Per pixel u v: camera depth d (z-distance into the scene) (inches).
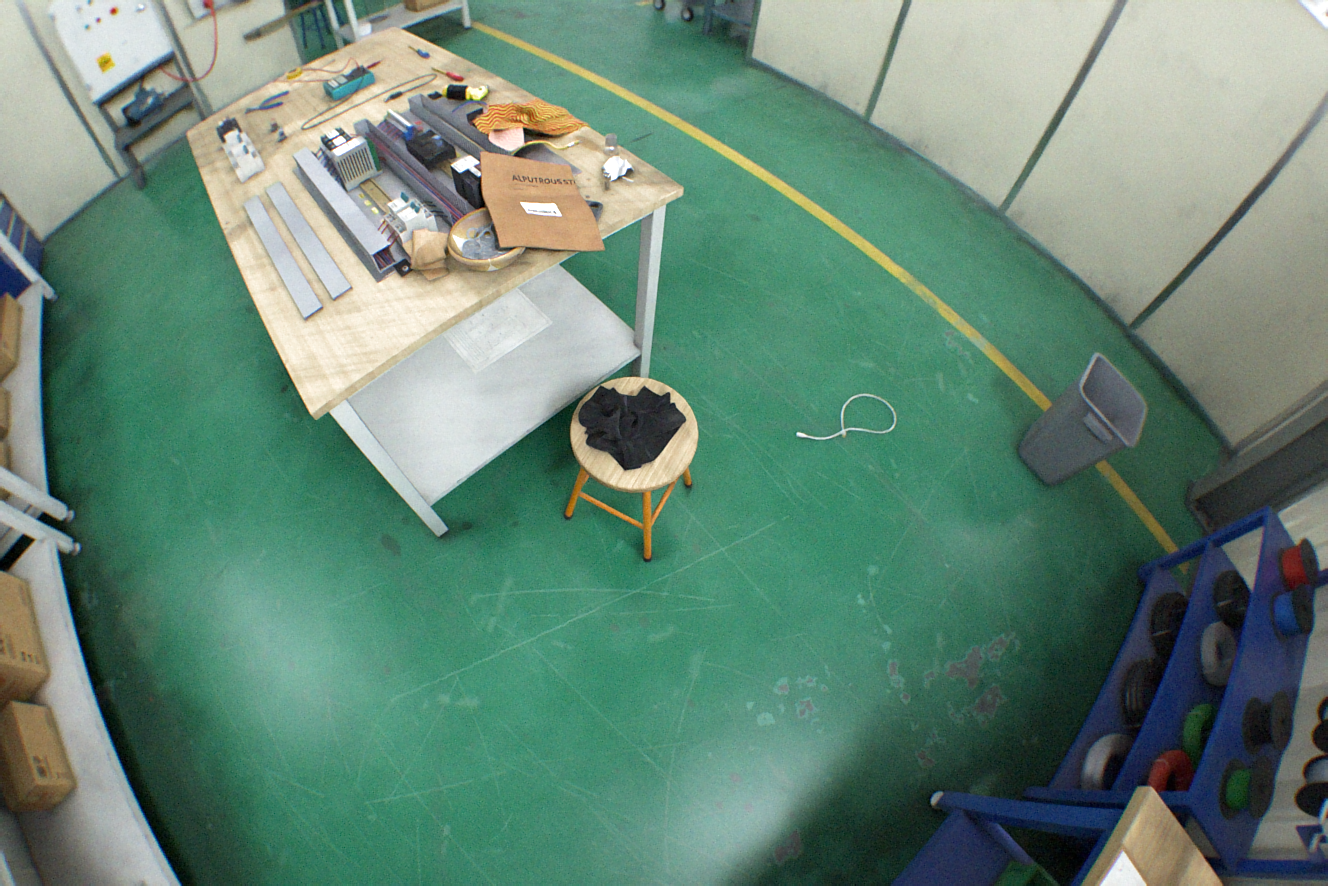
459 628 58.96
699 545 64.67
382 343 36.42
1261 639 33.22
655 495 67.19
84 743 39.91
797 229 89.98
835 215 92.71
